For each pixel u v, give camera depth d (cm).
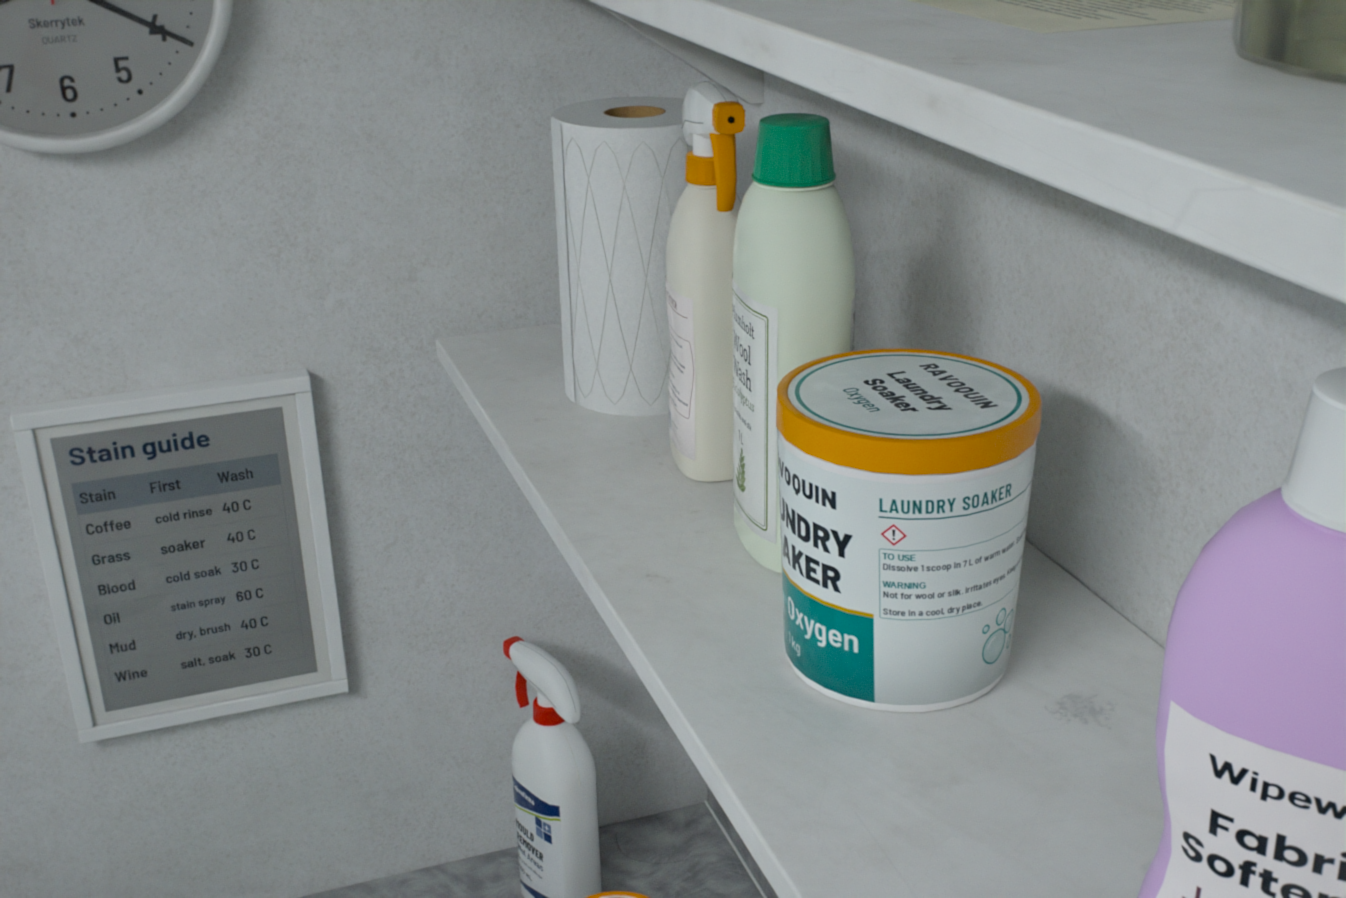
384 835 148.0
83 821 136.5
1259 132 34.4
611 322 108.6
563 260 109.8
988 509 70.9
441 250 127.9
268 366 126.6
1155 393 77.9
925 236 98.6
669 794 158.0
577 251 108.0
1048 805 68.2
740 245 84.5
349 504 133.7
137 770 136.4
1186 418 75.8
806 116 82.7
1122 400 80.8
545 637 145.7
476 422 134.8
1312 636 43.9
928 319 100.0
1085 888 63.0
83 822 136.5
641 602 85.8
